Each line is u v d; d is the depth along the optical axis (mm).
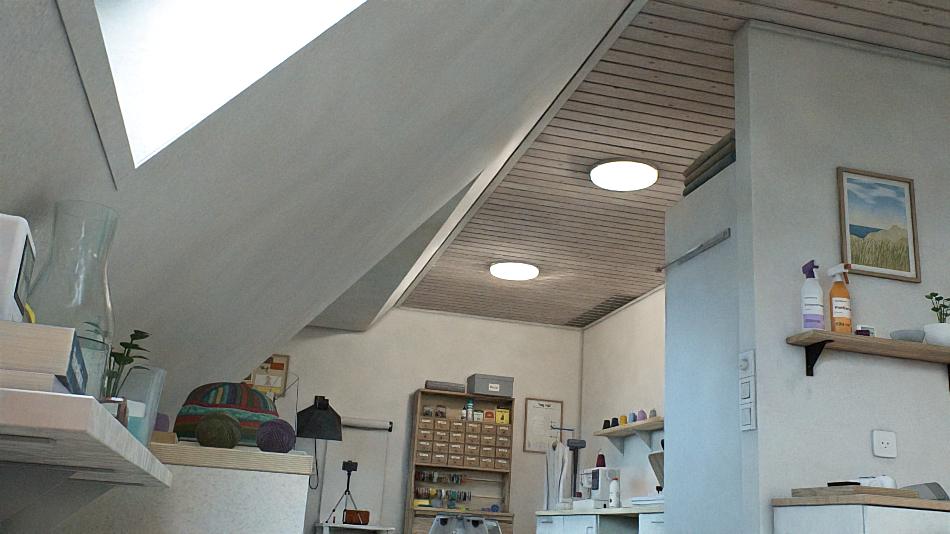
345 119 1571
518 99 3082
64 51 733
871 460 2976
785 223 3133
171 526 1357
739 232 3179
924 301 3190
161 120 1054
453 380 7748
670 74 3729
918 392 3087
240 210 1532
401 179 2568
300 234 2099
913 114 3397
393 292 6361
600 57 3610
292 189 1689
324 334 7581
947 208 3321
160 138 1048
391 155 2161
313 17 1135
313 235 2234
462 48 1812
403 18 1353
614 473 6317
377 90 1576
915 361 3117
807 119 3271
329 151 1669
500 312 7786
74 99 807
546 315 7783
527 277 6521
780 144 3214
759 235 3095
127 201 1105
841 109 3320
